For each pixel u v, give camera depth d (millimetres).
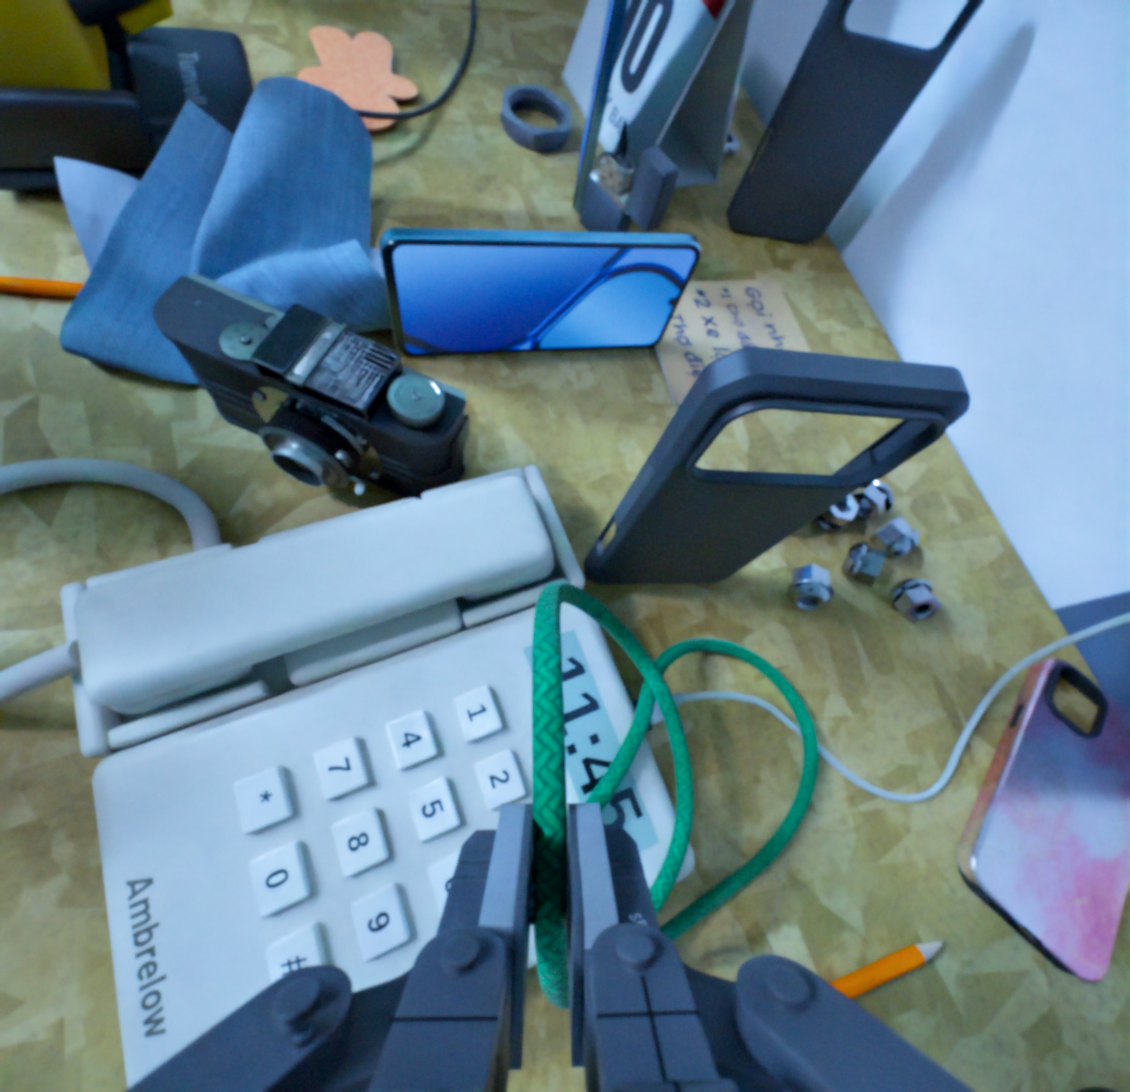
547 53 438
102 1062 184
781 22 443
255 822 179
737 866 248
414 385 223
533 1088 205
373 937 175
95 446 254
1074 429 318
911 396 141
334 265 264
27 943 191
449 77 402
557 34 450
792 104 327
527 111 408
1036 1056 247
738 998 65
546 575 238
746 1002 64
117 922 168
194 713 190
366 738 199
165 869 173
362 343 223
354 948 176
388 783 195
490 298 281
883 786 276
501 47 428
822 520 318
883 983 243
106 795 178
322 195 306
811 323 391
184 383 274
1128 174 275
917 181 369
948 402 144
